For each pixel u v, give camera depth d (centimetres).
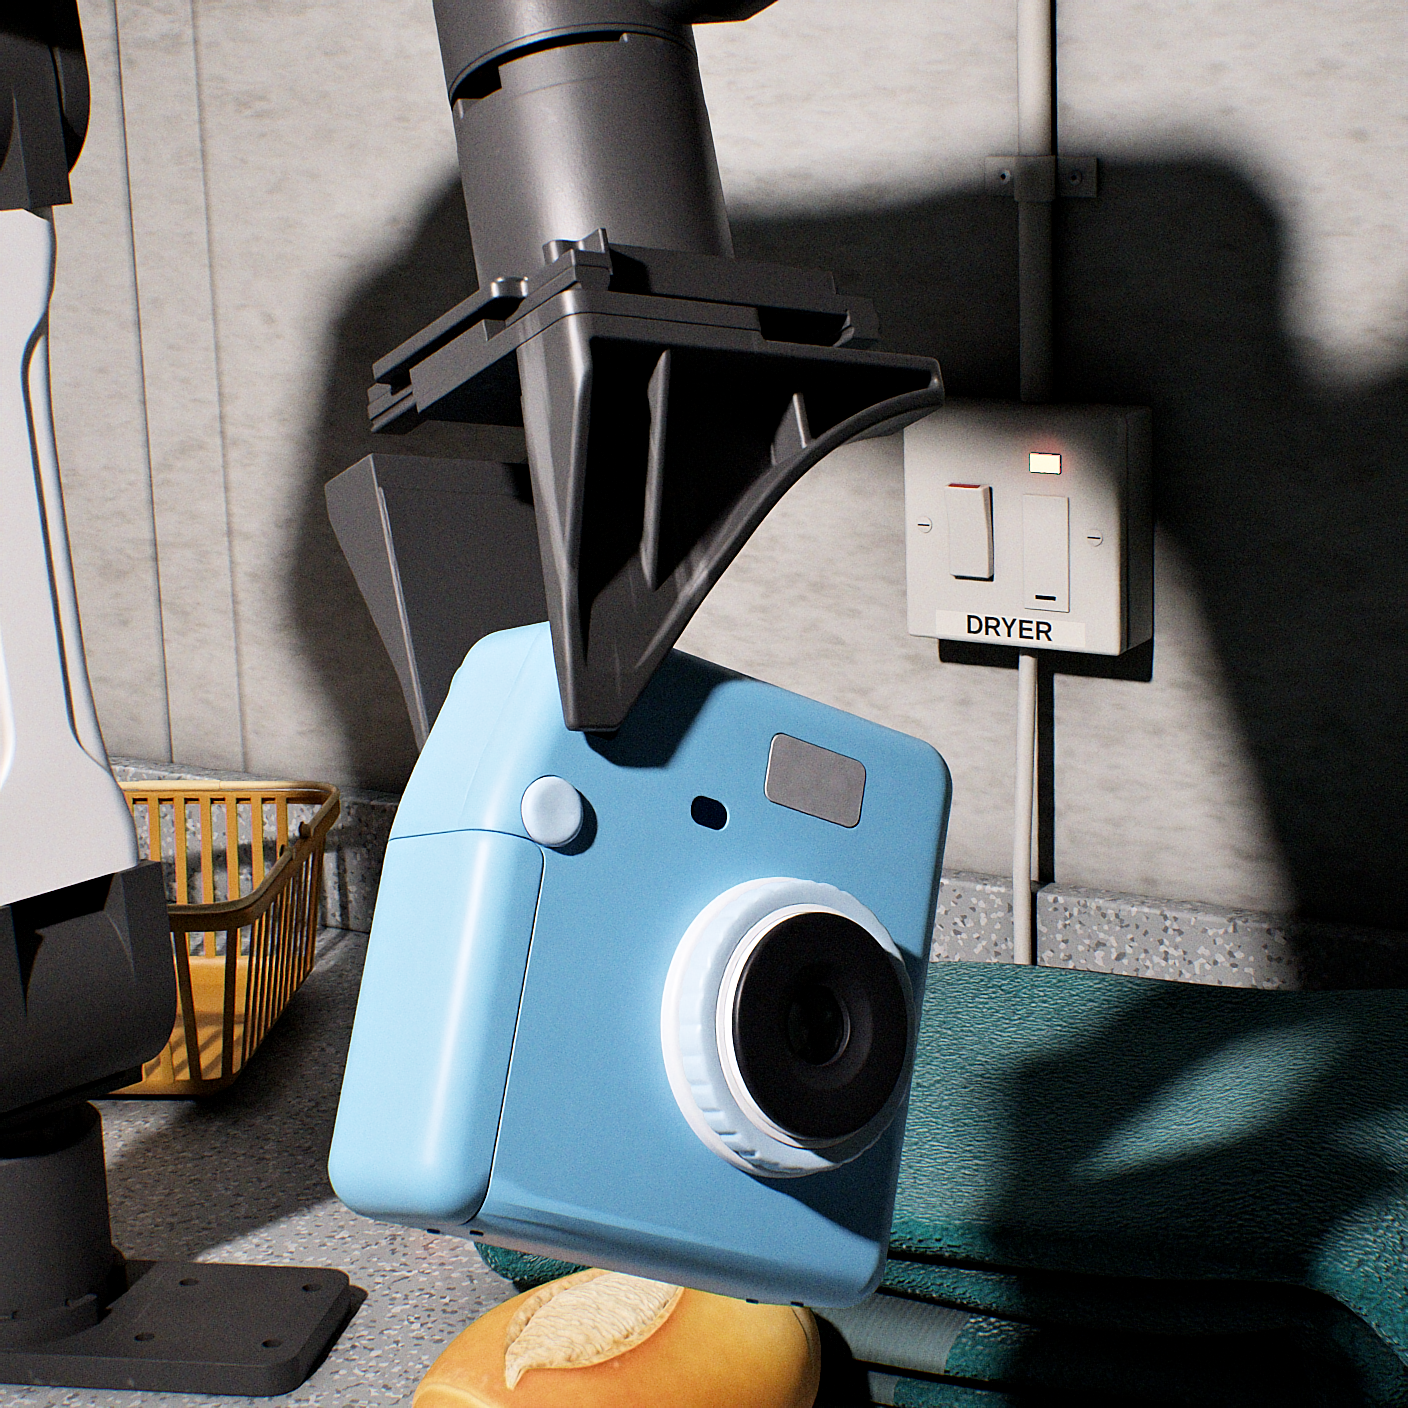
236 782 130.5
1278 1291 87.4
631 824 64.9
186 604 141.1
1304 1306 86.8
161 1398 94.7
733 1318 87.2
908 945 69.3
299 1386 95.2
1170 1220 88.7
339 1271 100.7
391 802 135.6
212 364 137.4
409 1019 63.0
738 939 65.0
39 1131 96.1
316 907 128.6
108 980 93.9
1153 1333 89.0
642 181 68.9
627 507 65.5
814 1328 89.7
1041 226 114.9
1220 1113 96.1
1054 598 115.5
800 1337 88.5
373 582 69.2
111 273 139.1
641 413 65.5
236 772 141.2
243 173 134.2
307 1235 106.2
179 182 136.1
